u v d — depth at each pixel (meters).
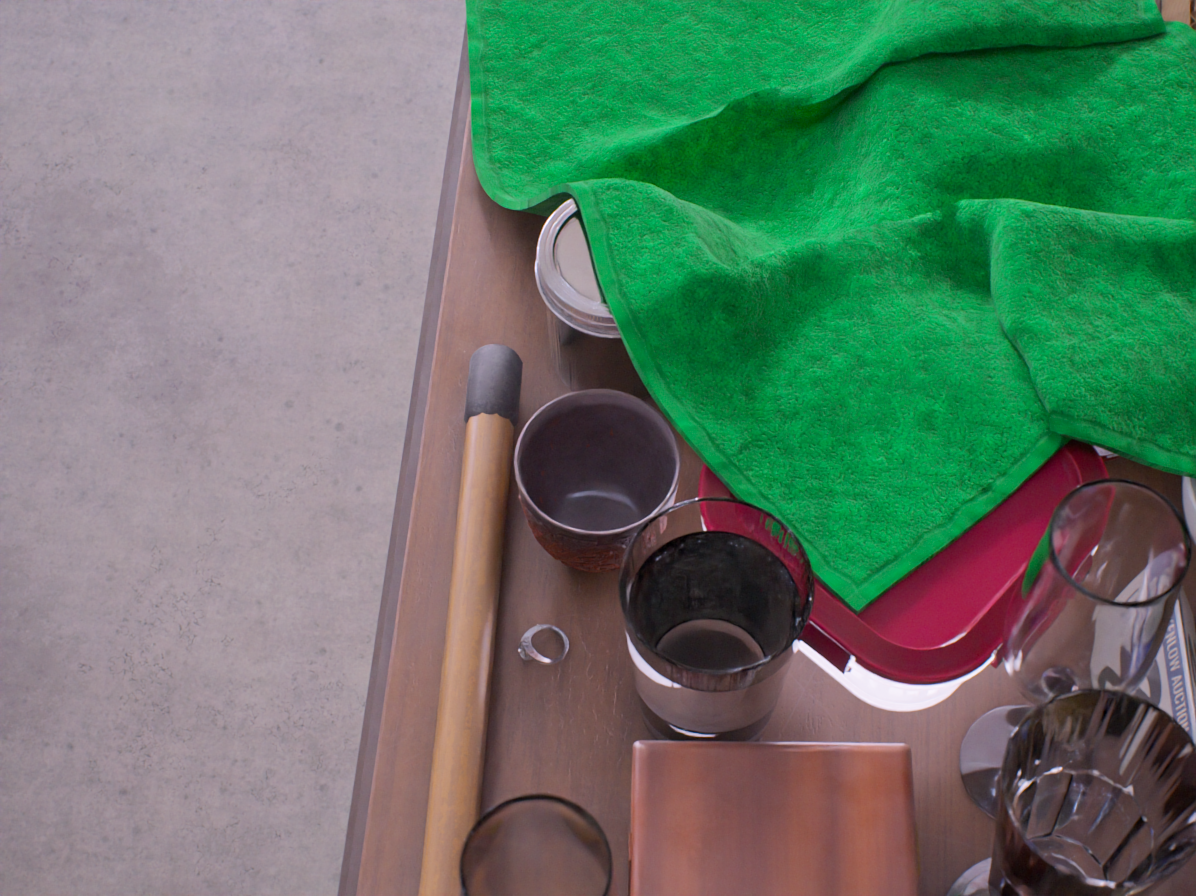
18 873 1.758
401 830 0.992
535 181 1.161
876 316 1.039
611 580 1.053
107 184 2.089
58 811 1.784
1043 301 1.027
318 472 1.937
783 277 1.040
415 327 2.011
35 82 2.148
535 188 1.156
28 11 2.191
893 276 1.054
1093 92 1.114
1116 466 1.084
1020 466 1.003
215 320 2.014
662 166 1.158
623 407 1.027
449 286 1.135
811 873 0.899
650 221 1.041
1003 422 1.012
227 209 2.075
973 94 1.112
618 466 1.059
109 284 2.033
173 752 1.809
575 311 1.026
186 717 1.824
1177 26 1.130
